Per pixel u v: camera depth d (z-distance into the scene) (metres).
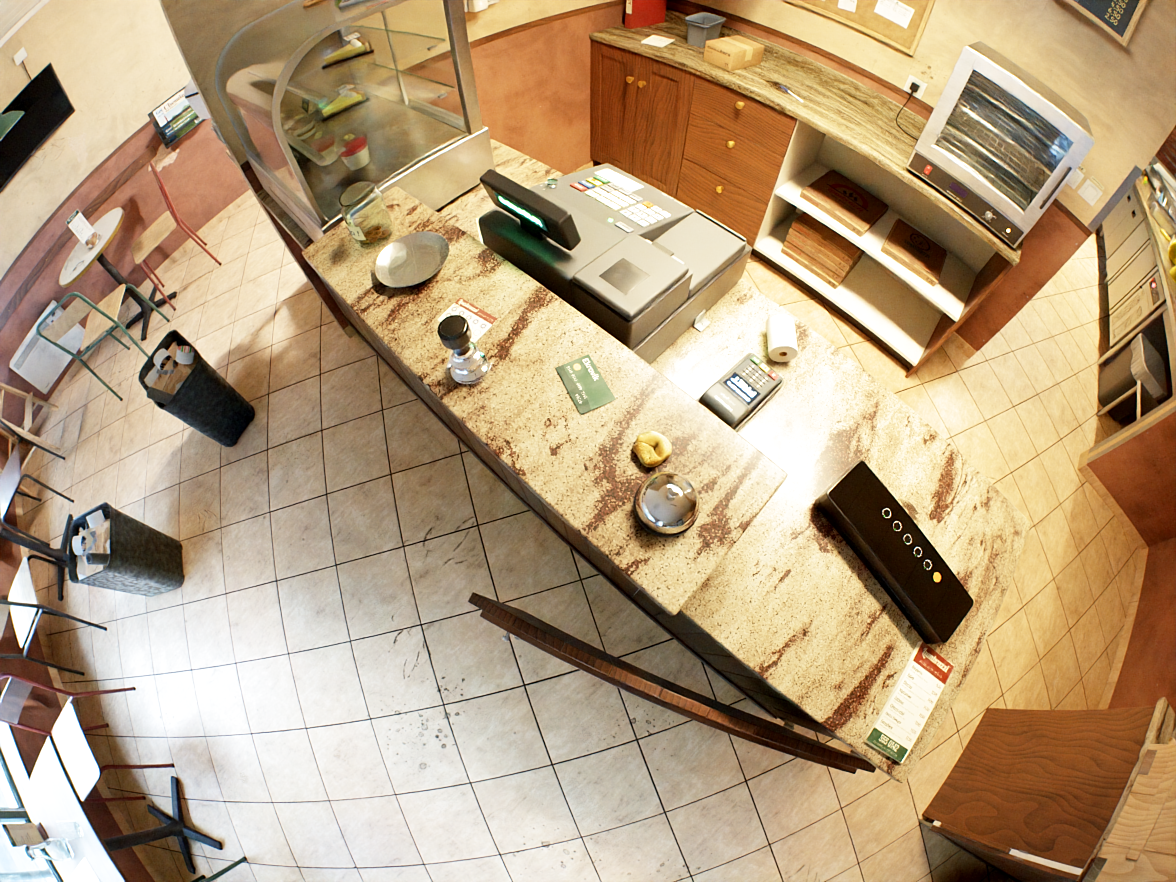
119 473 1.676
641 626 1.588
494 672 1.500
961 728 1.403
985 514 0.825
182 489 1.679
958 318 1.631
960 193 1.242
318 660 1.459
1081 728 0.868
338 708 1.393
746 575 0.772
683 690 1.080
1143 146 0.735
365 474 1.766
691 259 0.865
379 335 0.704
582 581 1.645
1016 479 1.860
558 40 1.646
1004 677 1.477
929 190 1.318
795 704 0.690
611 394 0.670
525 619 0.908
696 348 0.949
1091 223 1.148
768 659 0.715
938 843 1.187
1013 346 2.208
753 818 1.301
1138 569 1.628
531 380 0.677
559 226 0.689
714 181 2.021
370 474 1.767
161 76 1.324
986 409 2.012
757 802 1.327
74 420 1.779
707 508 0.611
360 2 0.603
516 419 0.652
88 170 1.280
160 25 1.052
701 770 1.382
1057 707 1.387
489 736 1.406
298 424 1.840
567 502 0.608
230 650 1.424
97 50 0.793
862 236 1.779
